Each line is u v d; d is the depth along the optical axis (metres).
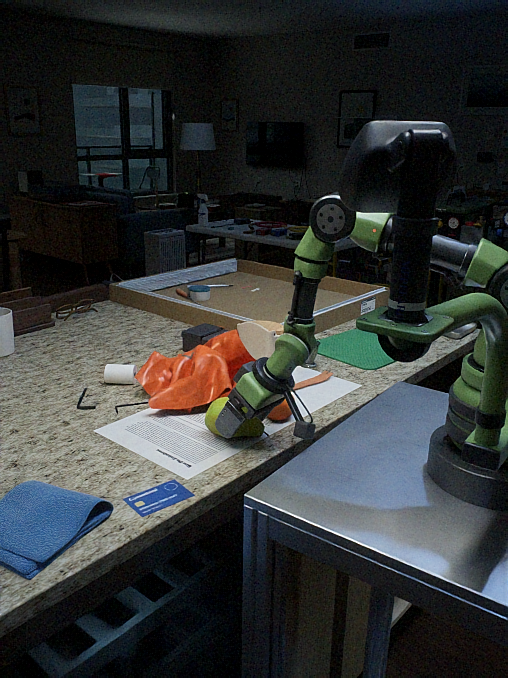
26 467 0.965
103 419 1.124
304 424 0.947
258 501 0.832
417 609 1.961
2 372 1.325
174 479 0.938
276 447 1.037
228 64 8.646
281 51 8.046
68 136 7.447
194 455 1.007
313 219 0.860
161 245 5.723
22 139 7.028
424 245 0.470
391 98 7.240
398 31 7.001
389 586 0.743
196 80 8.733
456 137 6.864
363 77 7.402
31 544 0.772
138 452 1.014
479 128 6.684
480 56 6.506
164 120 8.571
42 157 7.258
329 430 1.131
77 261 5.690
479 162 6.768
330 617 1.386
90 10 6.572
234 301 1.867
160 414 1.146
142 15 6.827
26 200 5.979
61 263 6.617
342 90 7.592
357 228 0.842
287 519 0.810
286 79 8.098
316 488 0.861
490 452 0.672
